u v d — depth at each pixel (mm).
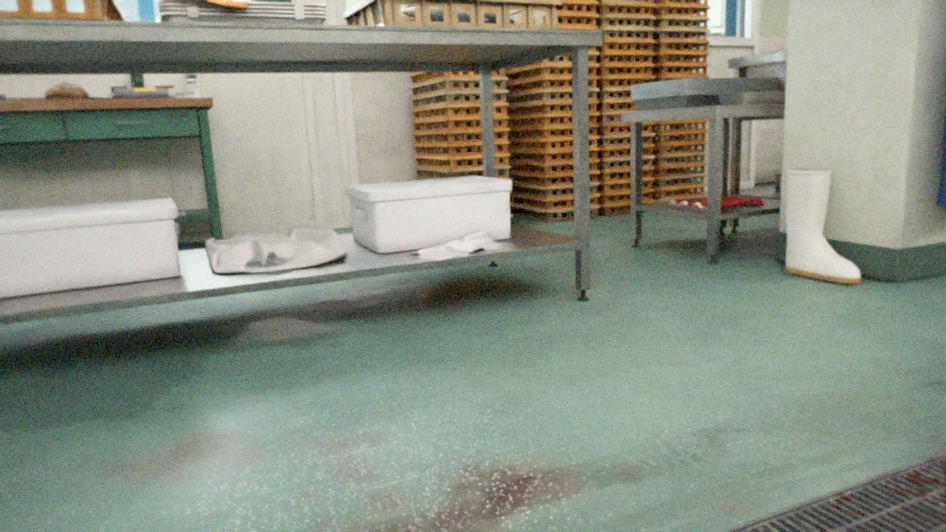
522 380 1545
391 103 4315
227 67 2358
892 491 1036
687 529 951
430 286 2538
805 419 1280
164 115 3412
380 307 2261
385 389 1528
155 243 1853
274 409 1444
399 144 4380
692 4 4252
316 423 1363
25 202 3598
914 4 2097
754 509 993
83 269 1787
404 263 1949
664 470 1116
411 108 4374
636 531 952
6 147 3525
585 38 2026
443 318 2092
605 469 1128
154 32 1565
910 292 2146
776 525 958
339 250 2046
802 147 2533
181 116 3444
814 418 1283
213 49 1987
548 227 3911
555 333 1887
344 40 1742
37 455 1276
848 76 2328
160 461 1229
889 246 2266
